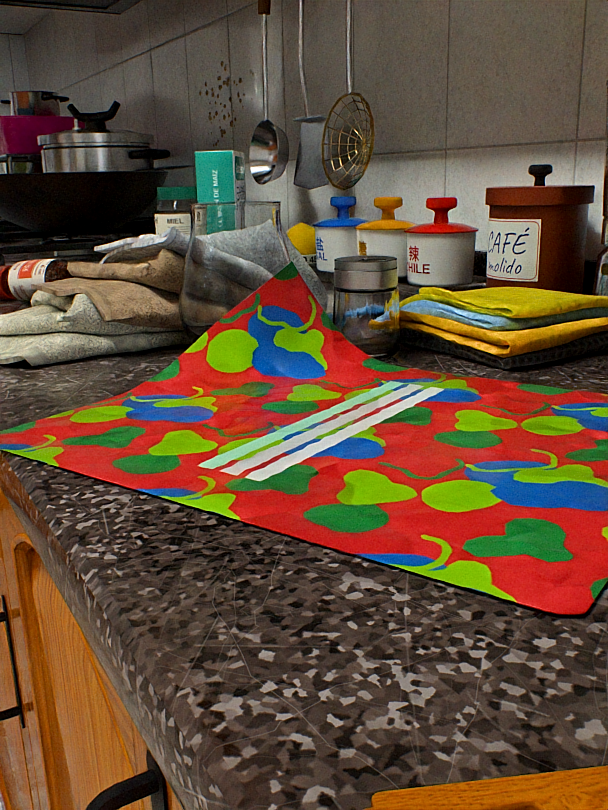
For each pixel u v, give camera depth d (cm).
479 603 23.5
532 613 22.9
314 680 20.1
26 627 58.6
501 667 20.4
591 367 51.6
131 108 186.7
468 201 92.6
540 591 23.6
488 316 53.4
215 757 17.6
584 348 54.0
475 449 36.3
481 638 21.7
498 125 86.6
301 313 52.4
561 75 78.2
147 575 25.7
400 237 89.6
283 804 16.1
